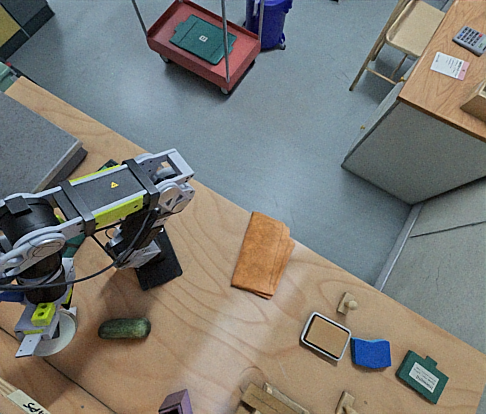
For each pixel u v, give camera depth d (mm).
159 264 765
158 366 709
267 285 751
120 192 388
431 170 1394
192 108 1930
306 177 1810
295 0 2192
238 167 1821
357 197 1780
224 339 728
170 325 735
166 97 1950
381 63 2050
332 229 1724
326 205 1763
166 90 1965
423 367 703
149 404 687
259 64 2033
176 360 713
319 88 1987
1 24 1863
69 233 353
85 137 872
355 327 740
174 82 1983
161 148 1849
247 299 755
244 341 727
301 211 1751
